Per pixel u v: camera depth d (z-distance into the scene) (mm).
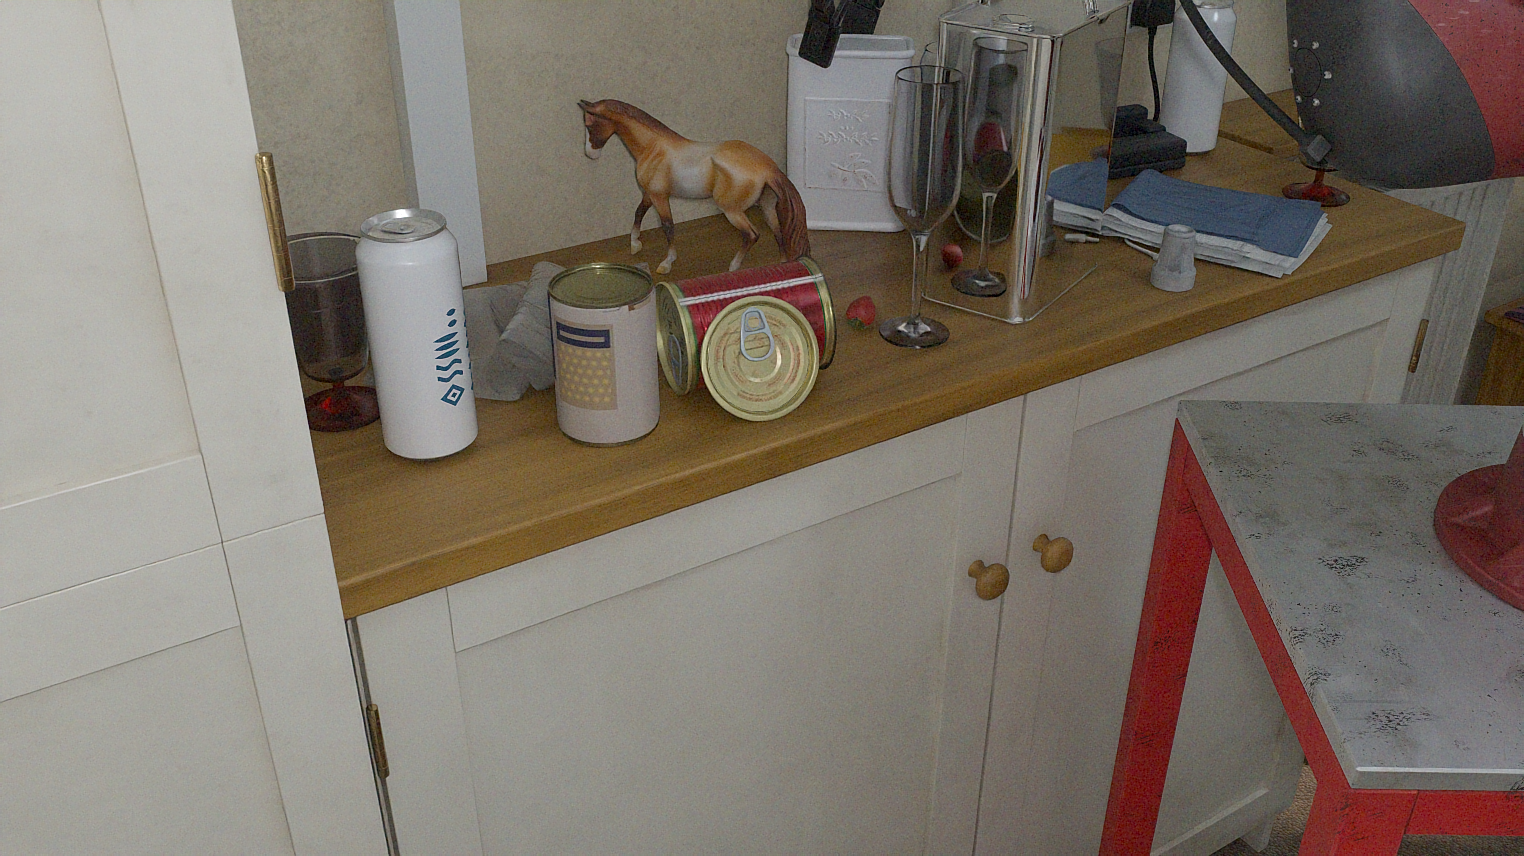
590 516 906
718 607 1039
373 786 843
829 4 1179
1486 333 2342
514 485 920
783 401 1004
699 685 1064
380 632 871
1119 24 1120
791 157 1294
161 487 688
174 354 671
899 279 1222
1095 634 1340
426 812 956
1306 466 1018
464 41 1151
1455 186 1941
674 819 1116
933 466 1092
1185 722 1517
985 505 1149
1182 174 1472
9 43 576
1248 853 1805
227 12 611
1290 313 1275
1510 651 829
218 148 634
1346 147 793
